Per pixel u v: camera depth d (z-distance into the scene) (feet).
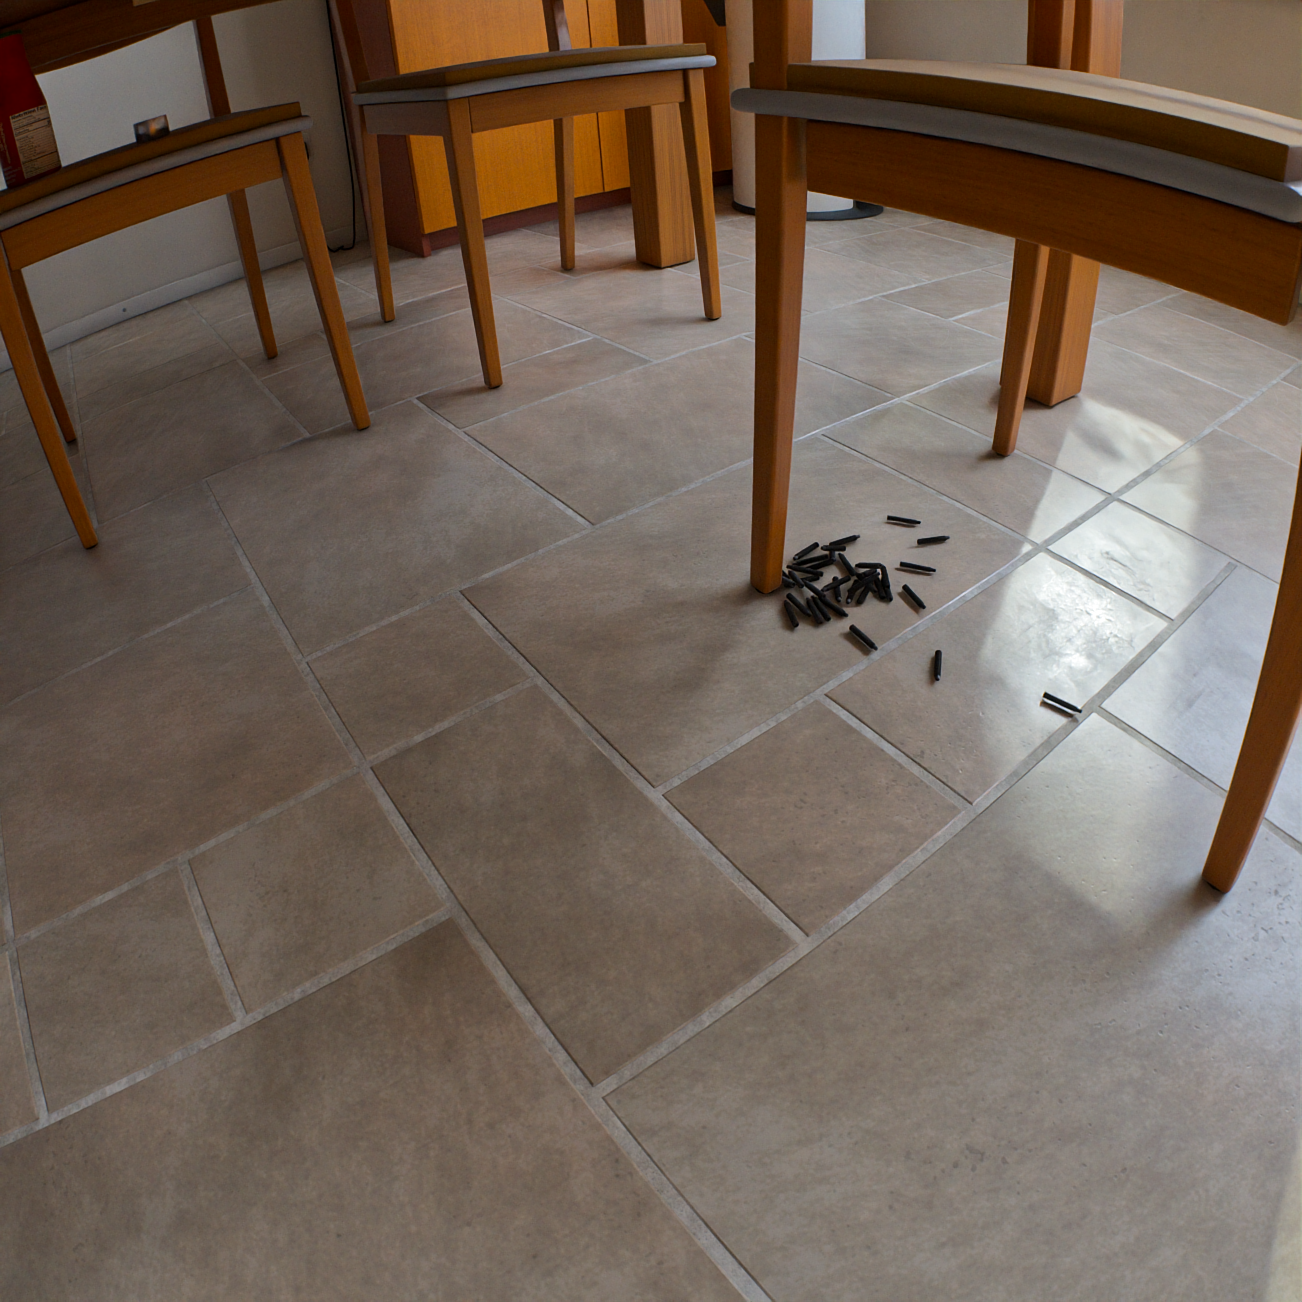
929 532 2.856
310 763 2.223
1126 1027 1.464
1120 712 2.138
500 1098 1.497
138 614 2.839
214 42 3.508
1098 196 1.284
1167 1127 1.282
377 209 4.534
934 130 1.431
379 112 3.885
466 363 4.375
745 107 1.765
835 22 5.495
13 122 2.543
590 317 4.787
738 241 5.984
